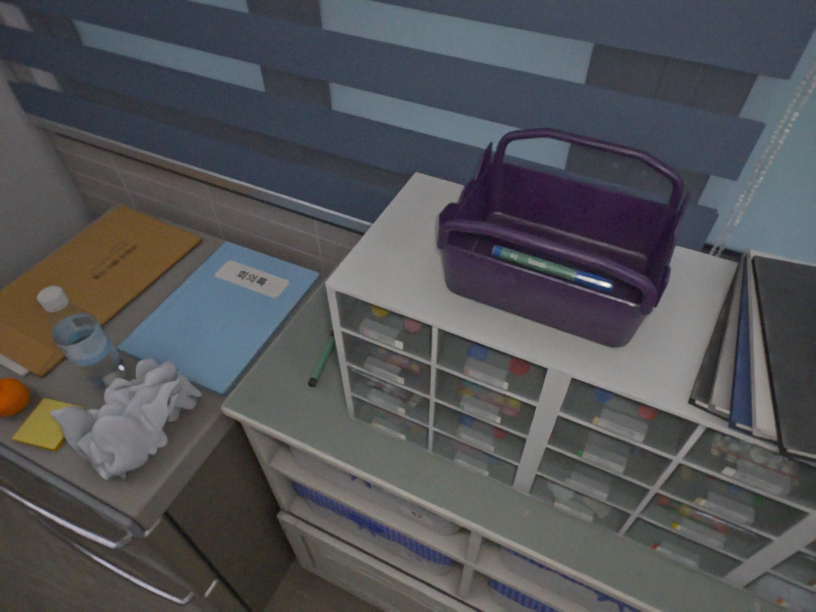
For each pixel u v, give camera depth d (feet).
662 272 1.698
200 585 3.421
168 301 3.464
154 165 3.822
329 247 3.688
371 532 3.435
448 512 2.435
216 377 3.087
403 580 3.598
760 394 1.573
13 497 2.991
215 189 3.803
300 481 3.297
